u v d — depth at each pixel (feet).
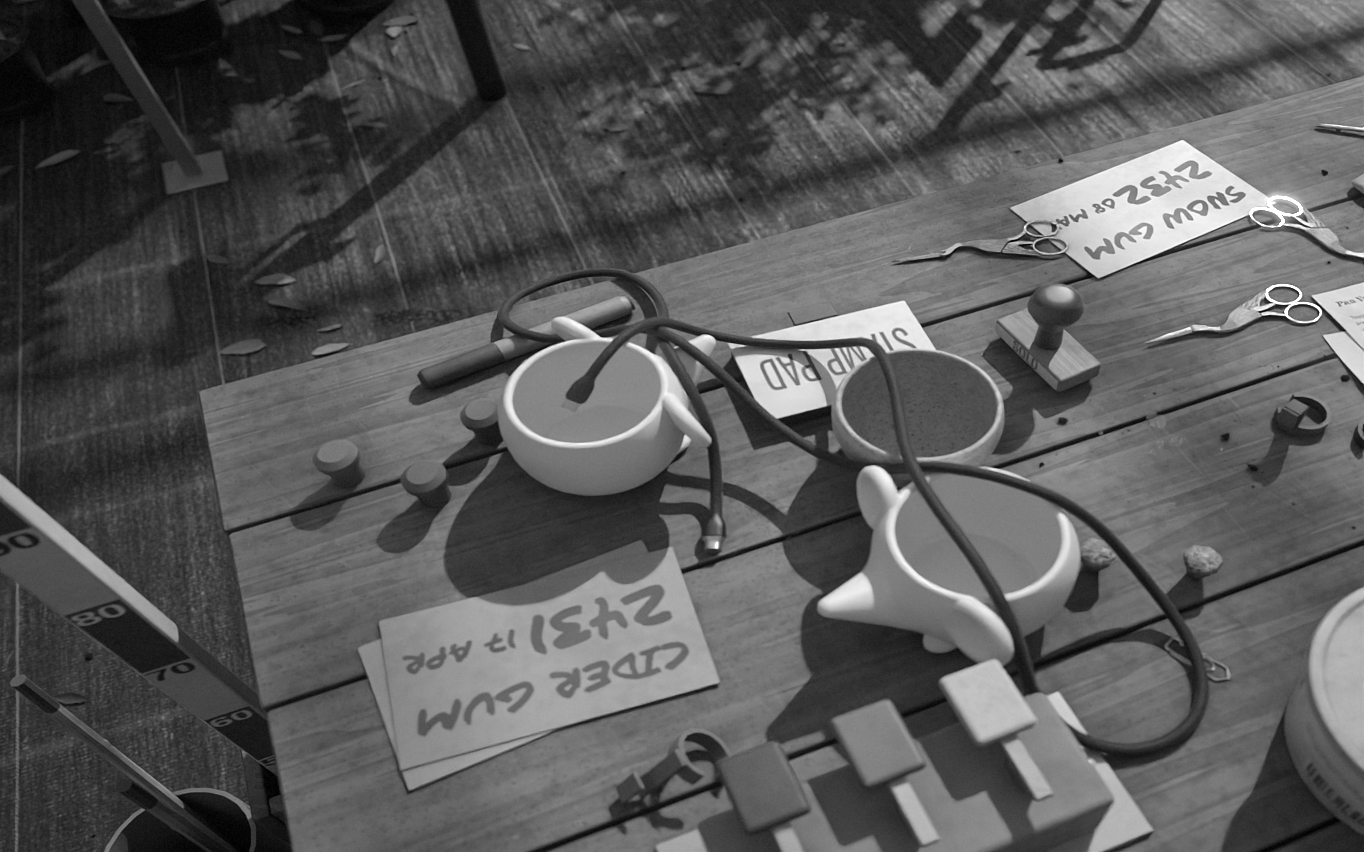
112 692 4.757
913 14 7.926
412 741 2.073
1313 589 2.241
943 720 2.085
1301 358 2.630
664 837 1.960
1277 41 7.610
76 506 5.377
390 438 2.541
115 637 2.329
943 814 1.800
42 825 4.406
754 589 2.271
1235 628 2.191
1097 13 7.877
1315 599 2.227
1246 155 3.108
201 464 5.520
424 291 6.258
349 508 2.421
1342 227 2.913
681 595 2.257
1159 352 2.652
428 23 7.996
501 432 2.325
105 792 4.484
